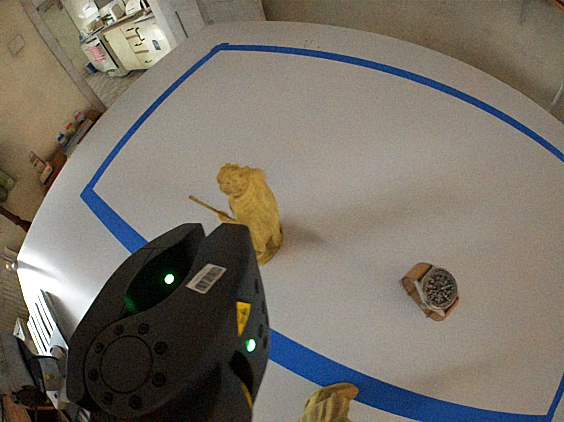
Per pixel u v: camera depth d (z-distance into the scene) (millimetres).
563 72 370
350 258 278
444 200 285
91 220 382
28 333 750
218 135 404
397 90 389
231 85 470
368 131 355
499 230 247
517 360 161
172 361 62
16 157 752
